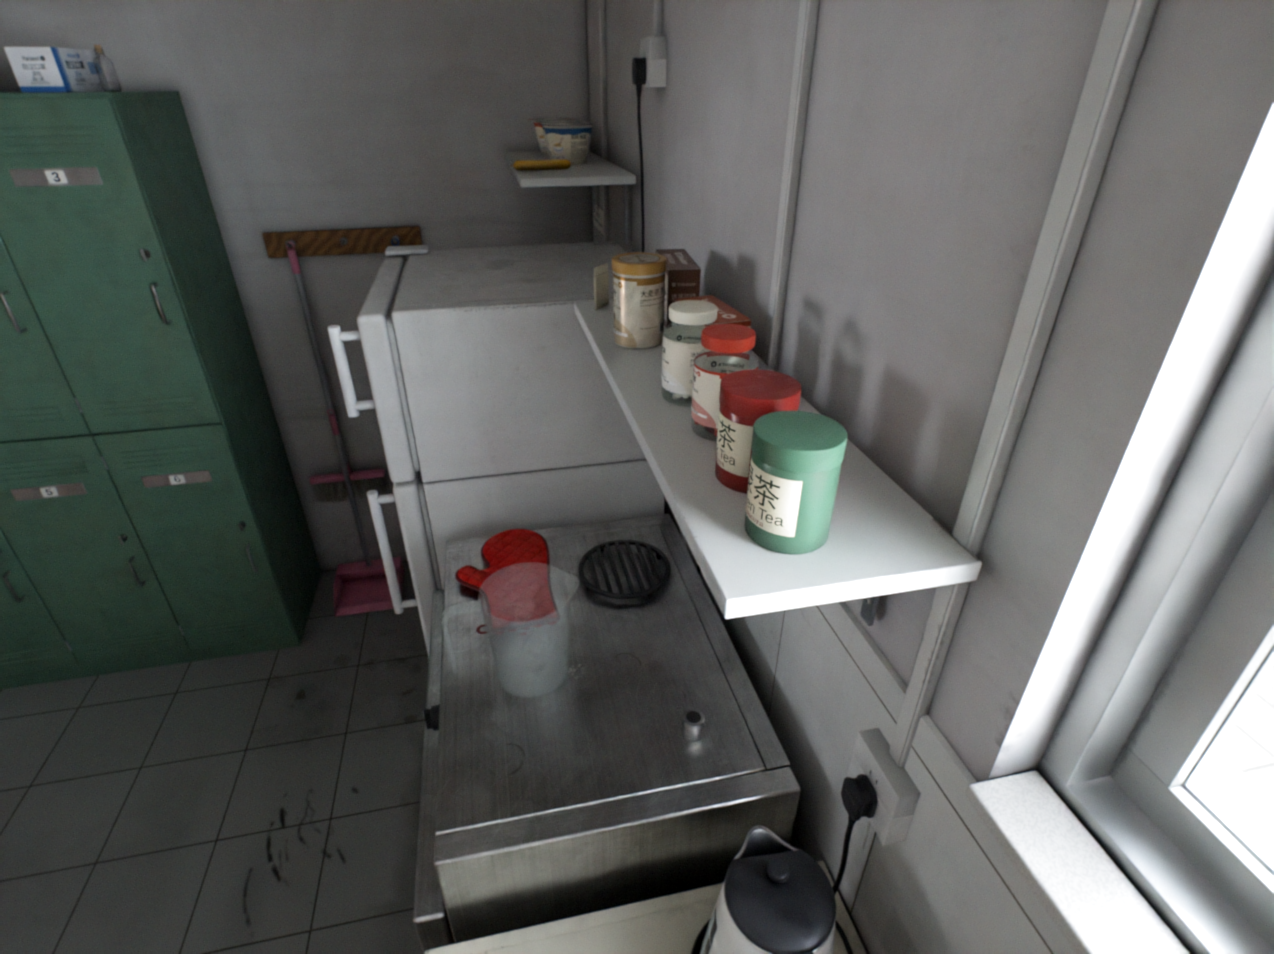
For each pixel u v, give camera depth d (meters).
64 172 1.639
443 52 2.069
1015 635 0.559
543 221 2.373
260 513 2.254
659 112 1.421
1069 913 0.508
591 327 1.125
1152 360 0.417
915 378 0.654
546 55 2.129
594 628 1.187
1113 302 0.438
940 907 0.697
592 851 0.884
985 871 0.618
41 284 1.746
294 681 2.359
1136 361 0.427
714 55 1.079
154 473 2.052
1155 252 0.407
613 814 0.884
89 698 2.296
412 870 1.790
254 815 1.926
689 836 0.914
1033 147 0.487
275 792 1.989
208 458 2.064
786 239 0.877
